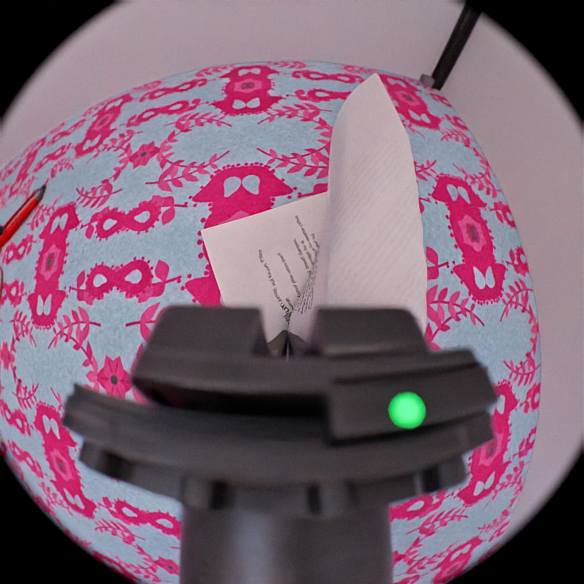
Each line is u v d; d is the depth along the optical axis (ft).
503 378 0.525
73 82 0.548
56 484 0.347
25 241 0.565
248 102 0.729
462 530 0.376
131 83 0.755
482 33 0.359
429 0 0.348
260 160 0.654
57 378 0.466
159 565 0.312
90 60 0.484
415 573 0.322
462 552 0.330
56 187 0.627
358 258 0.542
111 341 0.511
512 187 0.639
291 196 0.626
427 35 0.569
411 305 0.487
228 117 0.704
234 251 0.569
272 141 0.676
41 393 0.442
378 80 0.448
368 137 0.473
